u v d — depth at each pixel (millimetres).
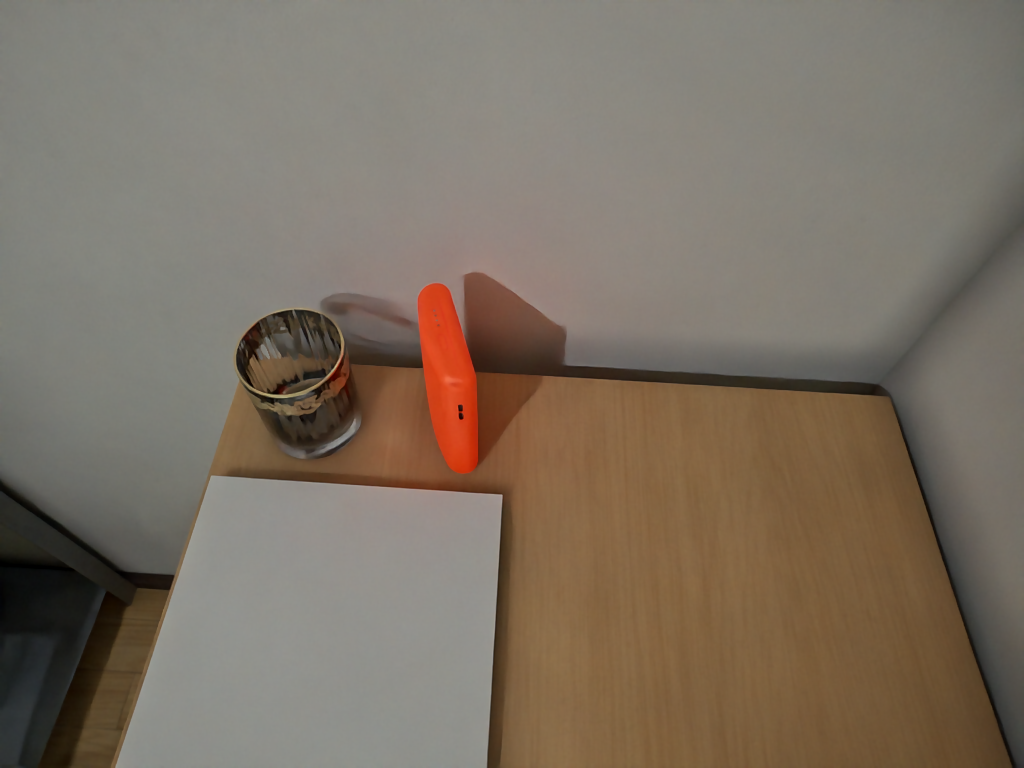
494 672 467
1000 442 483
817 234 496
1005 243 489
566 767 435
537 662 471
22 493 1016
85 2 386
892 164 442
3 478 973
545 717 452
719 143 438
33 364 712
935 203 466
